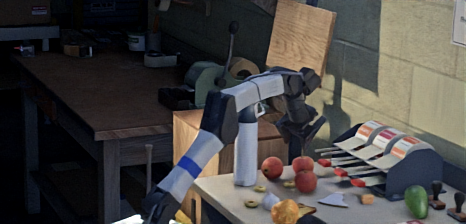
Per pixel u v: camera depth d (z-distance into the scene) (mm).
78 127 3619
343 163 2593
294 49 3118
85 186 4346
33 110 4548
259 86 2376
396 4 2849
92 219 4015
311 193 2550
